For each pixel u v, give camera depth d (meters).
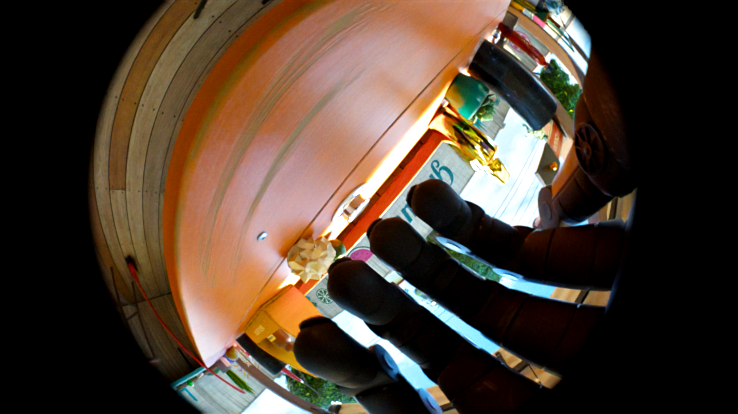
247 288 0.120
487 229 0.064
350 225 0.427
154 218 0.394
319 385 2.165
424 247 0.072
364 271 0.058
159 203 0.422
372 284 0.055
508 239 0.057
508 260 0.054
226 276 0.074
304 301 0.330
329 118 0.069
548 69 0.129
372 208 0.397
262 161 0.053
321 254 0.162
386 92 0.089
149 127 0.210
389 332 0.054
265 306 0.243
